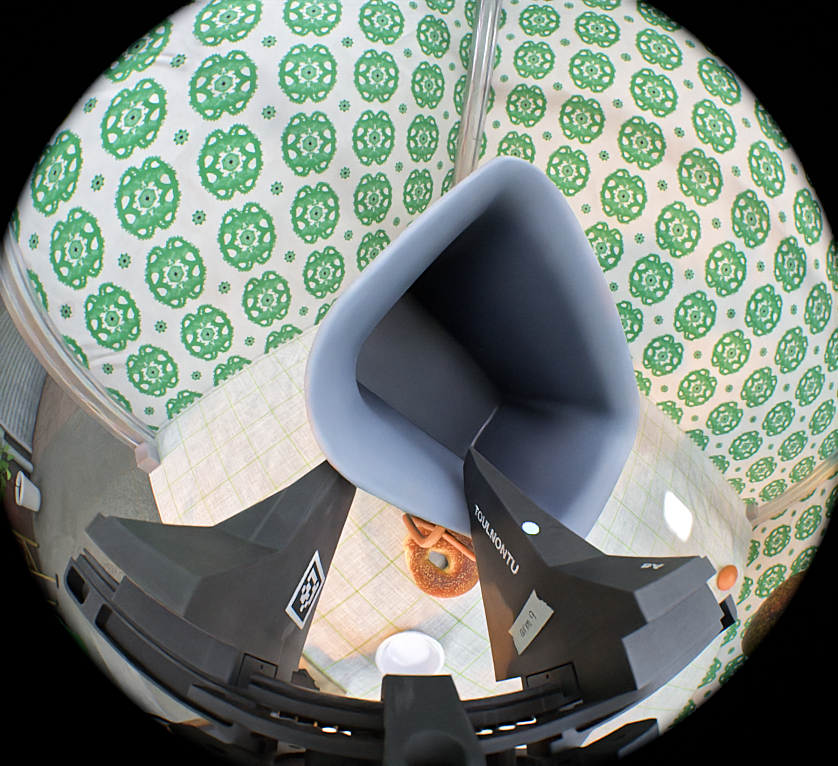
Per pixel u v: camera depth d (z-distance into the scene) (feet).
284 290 1.350
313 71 0.563
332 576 0.823
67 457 1.972
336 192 1.173
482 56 0.800
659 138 0.597
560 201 0.277
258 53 0.333
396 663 0.584
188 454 1.034
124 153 0.261
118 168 0.283
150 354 0.866
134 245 0.552
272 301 1.331
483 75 0.930
